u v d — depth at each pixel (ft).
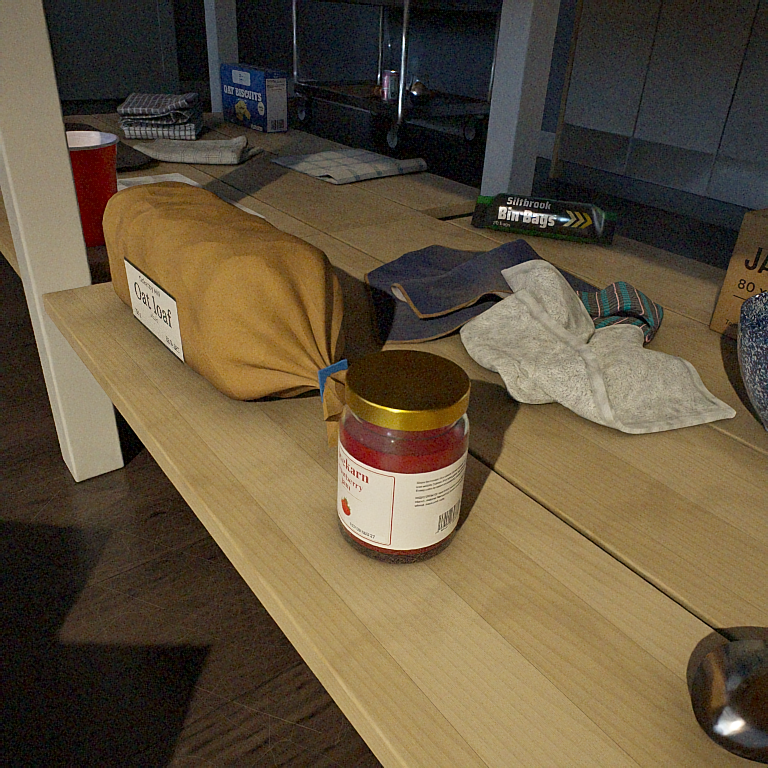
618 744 0.960
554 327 1.894
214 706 1.833
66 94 8.578
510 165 3.319
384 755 0.964
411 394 1.132
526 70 3.114
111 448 2.637
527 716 0.992
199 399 1.707
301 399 1.731
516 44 3.095
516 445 1.598
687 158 6.171
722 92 5.779
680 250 5.548
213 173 3.770
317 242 2.820
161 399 1.698
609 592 1.210
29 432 2.891
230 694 1.867
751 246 2.058
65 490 2.576
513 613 1.158
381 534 1.207
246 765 1.698
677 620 1.162
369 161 4.149
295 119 10.249
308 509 1.365
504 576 1.232
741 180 5.844
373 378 1.172
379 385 1.152
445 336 2.095
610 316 2.230
